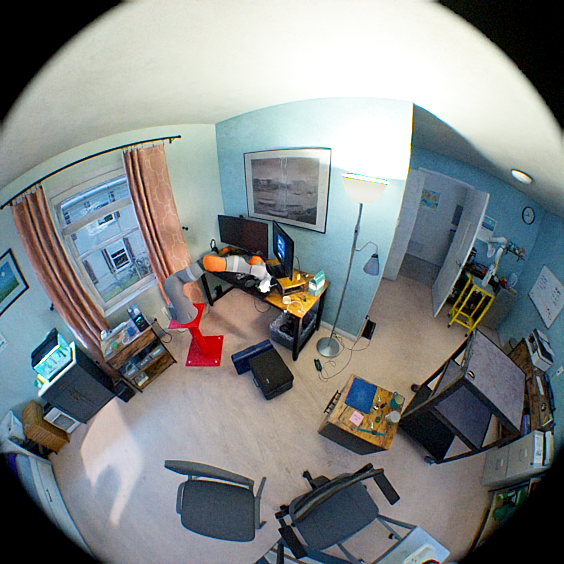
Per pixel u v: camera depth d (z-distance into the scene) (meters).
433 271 3.412
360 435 0.860
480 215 1.281
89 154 0.754
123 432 1.108
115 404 1.324
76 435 0.824
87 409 1.033
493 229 1.598
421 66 0.242
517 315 1.342
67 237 0.933
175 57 0.287
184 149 1.517
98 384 1.172
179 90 0.607
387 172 1.045
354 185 0.927
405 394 1.497
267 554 0.424
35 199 0.453
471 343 0.779
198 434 1.281
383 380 1.672
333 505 0.584
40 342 0.739
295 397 1.619
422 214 3.350
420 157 1.941
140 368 1.482
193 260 2.262
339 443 1.147
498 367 0.573
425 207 3.203
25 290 0.560
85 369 1.056
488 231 1.684
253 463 1.117
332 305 2.068
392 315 2.427
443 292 2.209
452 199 2.675
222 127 1.600
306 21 0.174
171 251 1.860
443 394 0.742
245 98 0.965
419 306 2.541
